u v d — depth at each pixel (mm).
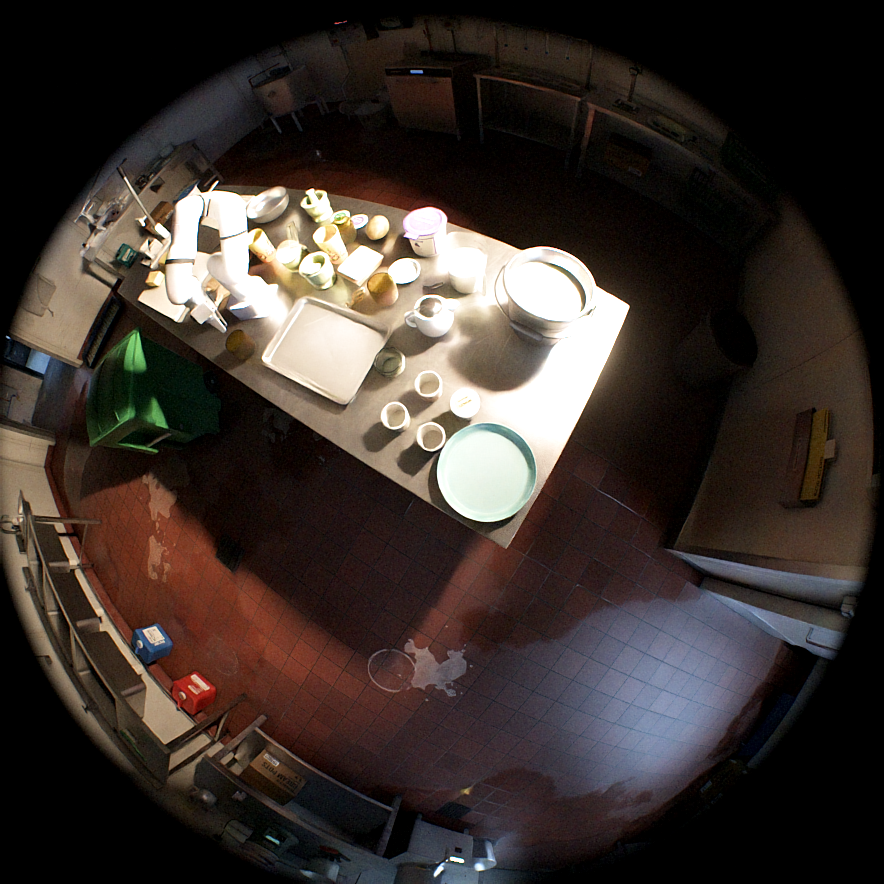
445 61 1258
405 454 882
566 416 848
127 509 1971
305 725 1623
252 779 1215
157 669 1729
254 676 1698
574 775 1392
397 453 884
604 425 1667
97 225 1486
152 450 1626
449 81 1359
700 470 1528
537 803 1378
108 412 1140
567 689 1505
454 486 851
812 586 537
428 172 2031
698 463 1574
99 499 2040
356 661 1652
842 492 466
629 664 1479
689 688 1386
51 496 2033
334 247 905
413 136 2134
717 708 1309
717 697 1329
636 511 1592
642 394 1661
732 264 1593
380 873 918
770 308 1166
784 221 875
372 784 1520
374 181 2074
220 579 1800
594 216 1835
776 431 960
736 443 1269
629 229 1796
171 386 1487
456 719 1548
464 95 1572
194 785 947
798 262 810
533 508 1658
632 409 1658
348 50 1371
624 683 1464
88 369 2305
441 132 2110
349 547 1736
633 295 1735
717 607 1443
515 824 1355
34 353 2970
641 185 1626
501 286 914
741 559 906
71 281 1642
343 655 1664
